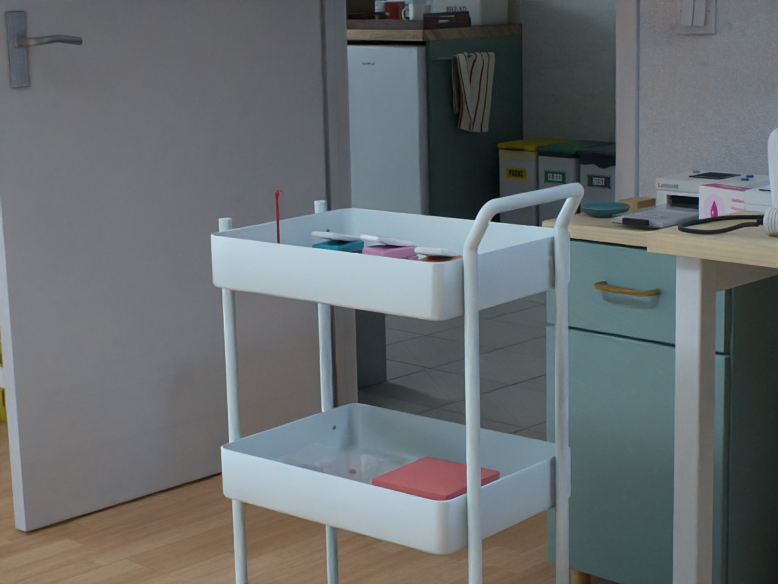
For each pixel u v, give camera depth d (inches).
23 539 130.55
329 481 84.89
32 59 126.27
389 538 82.73
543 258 84.17
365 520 83.64
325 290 82.70
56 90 128.21
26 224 127.73
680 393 94.96
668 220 105.64
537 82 257.79
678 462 95.88
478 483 80.68
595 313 109.00
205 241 141.18
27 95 126.34
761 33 115.98
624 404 108.51
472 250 78.21
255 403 147.82
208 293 142.15
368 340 174.95
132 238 135.42
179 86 137.02
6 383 129.63
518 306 215.17
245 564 93.44
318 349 152.80
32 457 130.86
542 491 86.56
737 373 103.42
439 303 78.15
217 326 143.38
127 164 134.10
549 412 113.34
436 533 80.58
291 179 147.62
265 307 147.25
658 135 123.69
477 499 80.81
